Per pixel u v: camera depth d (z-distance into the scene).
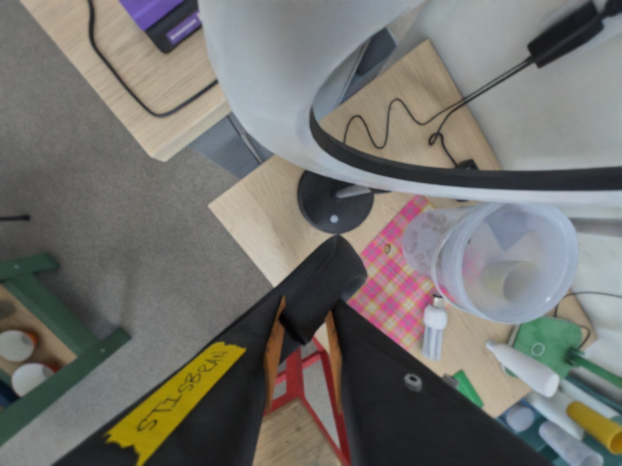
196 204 1.169
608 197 0.135
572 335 0.563
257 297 1.256
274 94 0.063
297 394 0.539
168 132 0.316
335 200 0.459
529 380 0.459
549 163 0.429
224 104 0.325
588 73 0.315
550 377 0.429
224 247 1.208
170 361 1.254
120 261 1.169
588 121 0.346
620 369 0.603
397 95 0.474
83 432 1.256
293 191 0.478
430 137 0.486
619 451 0.582
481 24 0.381
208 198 1.171
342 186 0.465
